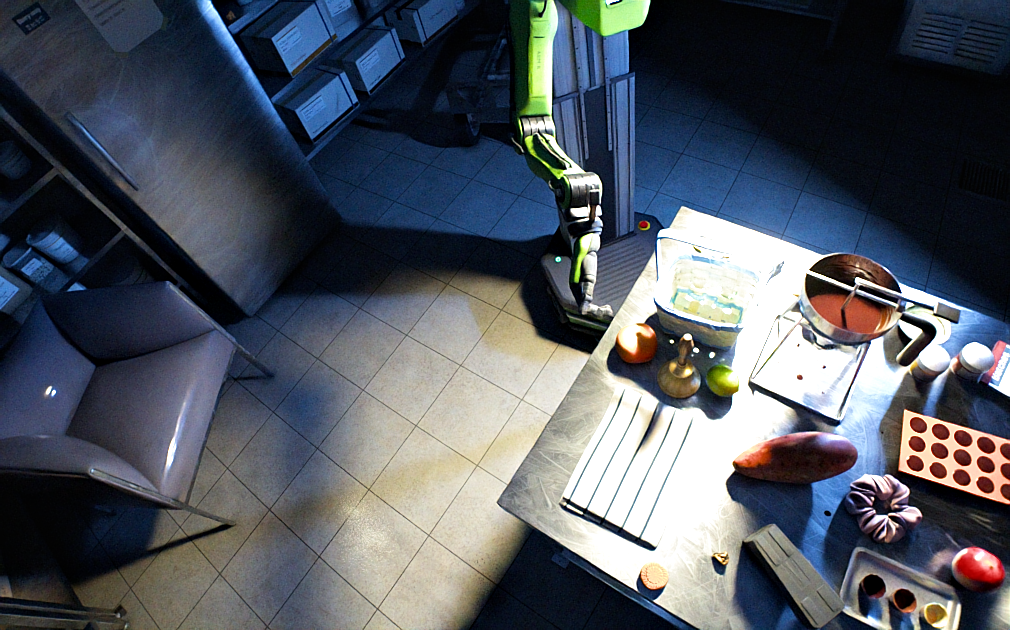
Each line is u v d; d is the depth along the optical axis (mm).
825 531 784
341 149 3130
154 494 1563
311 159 3140
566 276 1965
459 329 2234
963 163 2181
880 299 715
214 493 2024
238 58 1902
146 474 1617
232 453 2112
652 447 918
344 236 2693
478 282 2352
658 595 788
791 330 817
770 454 809
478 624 1590
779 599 746
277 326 2448
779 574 712
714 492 857
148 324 1762
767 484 845
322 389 2202
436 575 1700
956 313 651
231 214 2155
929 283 1903
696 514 844
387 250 2573
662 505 859
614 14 1076
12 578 1756
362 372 2210
